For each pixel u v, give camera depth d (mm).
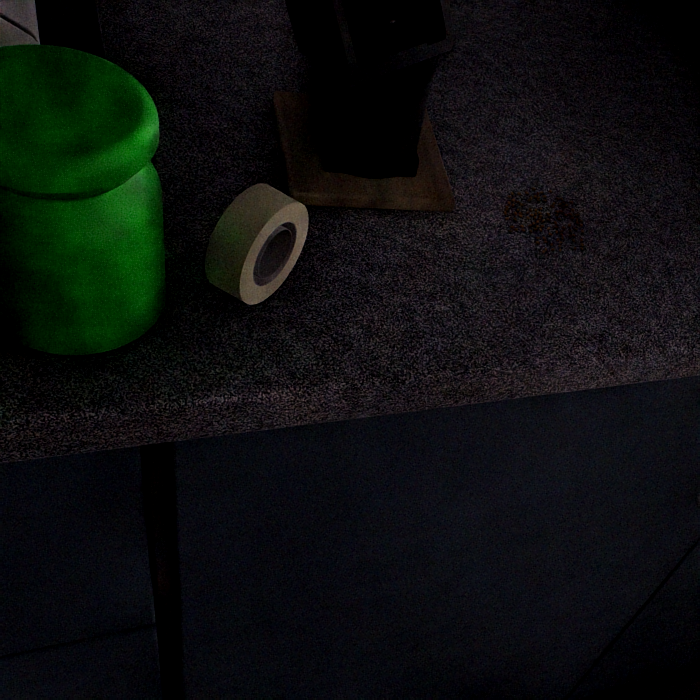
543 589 825
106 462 449
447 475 587
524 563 758
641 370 518
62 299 367
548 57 671
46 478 443
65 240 346
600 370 502
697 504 793
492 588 777
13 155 315
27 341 386
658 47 732
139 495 482
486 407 537
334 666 790
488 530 678
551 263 529
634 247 562
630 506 741
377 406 452
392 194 510
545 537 729
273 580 617
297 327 443
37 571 505
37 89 337
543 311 502
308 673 781
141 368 402
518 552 734
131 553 525
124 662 635
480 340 474
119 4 557
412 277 488
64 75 345
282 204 413
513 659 966
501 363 468
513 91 629
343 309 459
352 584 668
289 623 683
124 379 396
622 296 530
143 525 507
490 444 575
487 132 590
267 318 441
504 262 517
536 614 874
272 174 504
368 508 584
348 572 649
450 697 995
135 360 404
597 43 706
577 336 498
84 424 384
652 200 598
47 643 574
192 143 500
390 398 450
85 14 489
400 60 471
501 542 705
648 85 690
